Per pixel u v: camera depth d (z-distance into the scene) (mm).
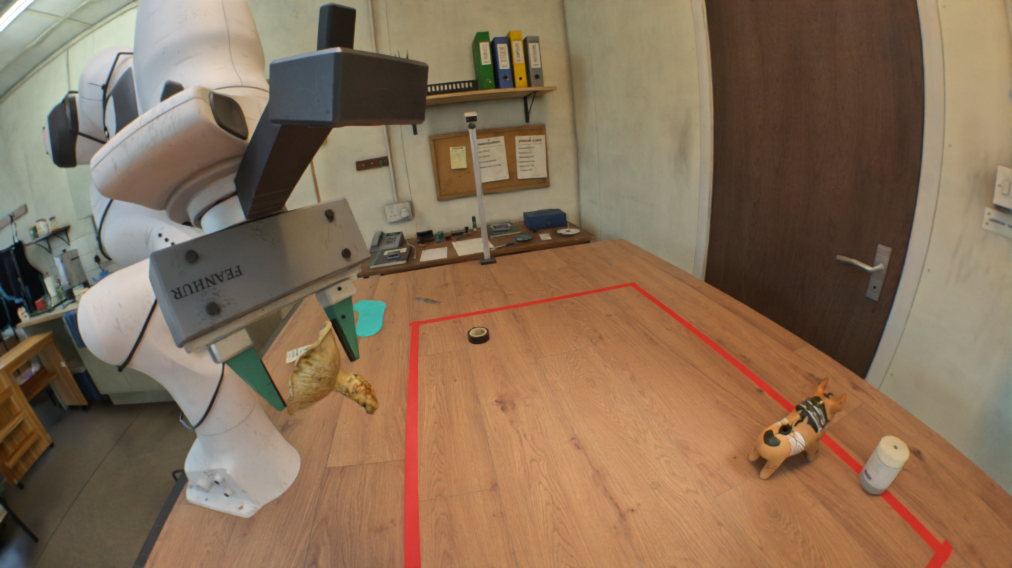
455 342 833
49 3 734
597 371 669
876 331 622
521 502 423
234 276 152
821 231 778
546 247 1987
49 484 1012
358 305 1083
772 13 708
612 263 1200
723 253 1233
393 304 1075
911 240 492
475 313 962
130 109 141
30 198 1522
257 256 164
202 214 156
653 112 1455
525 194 2454
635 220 1832
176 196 136
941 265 416
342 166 2155
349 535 383
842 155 654
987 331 298
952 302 391
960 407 351
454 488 455
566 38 2095
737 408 506
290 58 90
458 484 461
